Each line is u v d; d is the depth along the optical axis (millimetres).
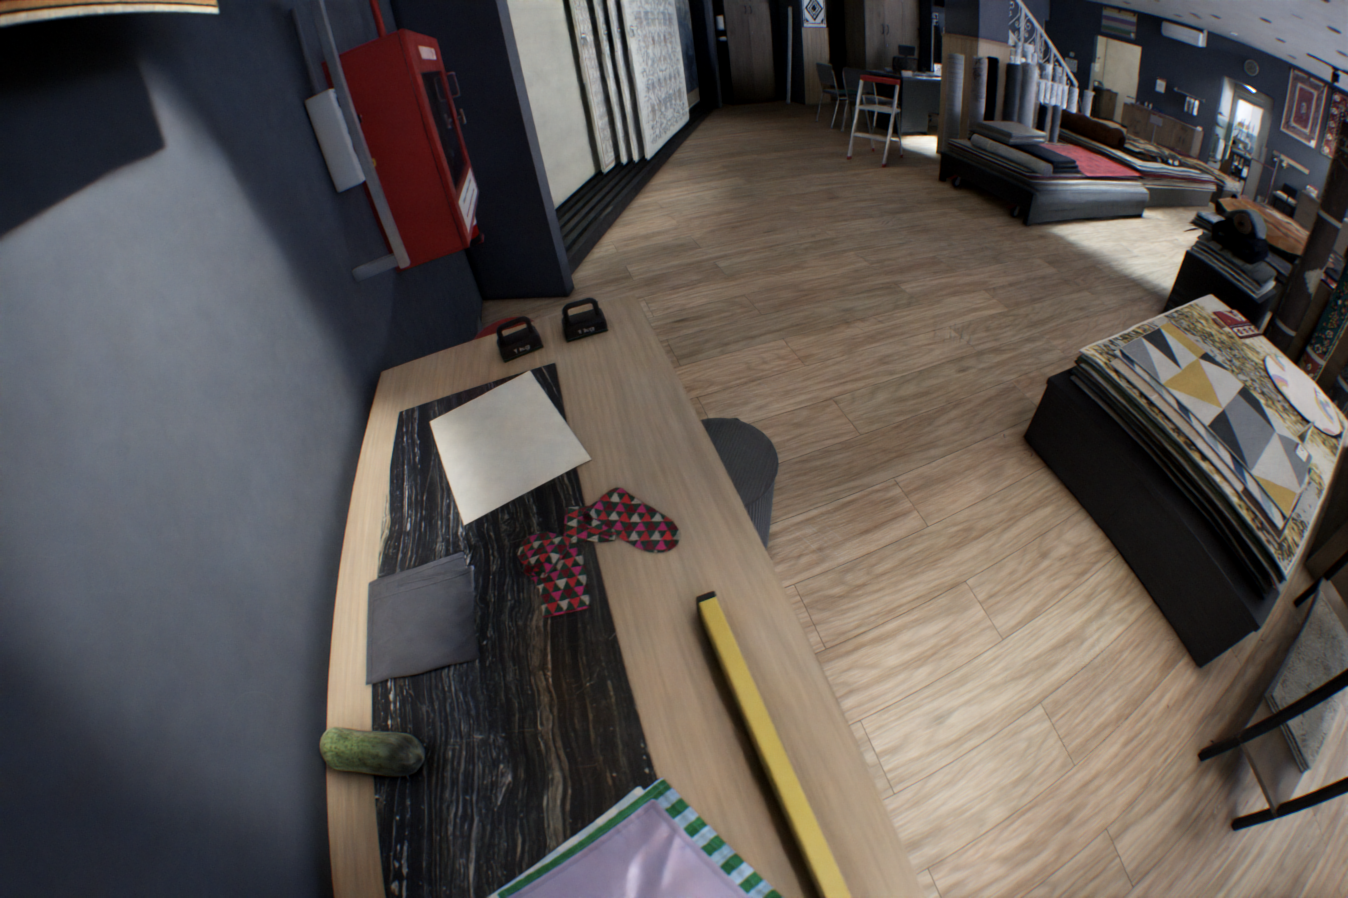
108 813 142
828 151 4386
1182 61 4056
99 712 186
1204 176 3204
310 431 725
